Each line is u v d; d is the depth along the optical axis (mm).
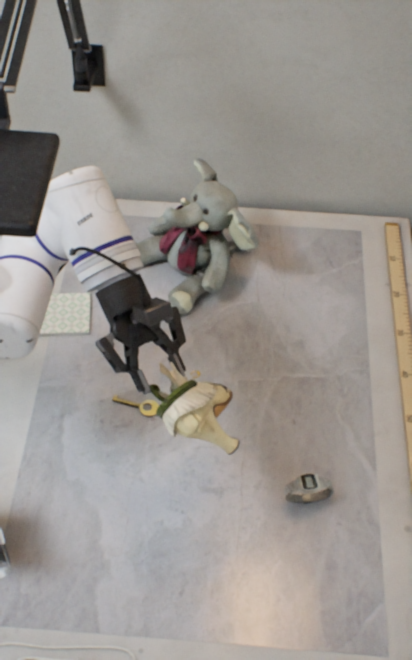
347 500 1523
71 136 1890
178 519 1492
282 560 1451
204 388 1359
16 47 1143
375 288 1831
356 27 1658
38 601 1398
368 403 1650
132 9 1660
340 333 1753
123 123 1856
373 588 1426
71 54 1735
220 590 1416
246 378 1678
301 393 1660
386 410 1642
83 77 1682
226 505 1510
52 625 1375
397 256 1874
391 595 1420
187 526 1484
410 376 1678
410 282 1844
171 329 1412
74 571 1430
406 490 1539
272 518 1497
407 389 1659
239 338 1738
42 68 1769
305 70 1733
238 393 1656
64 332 1725
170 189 1982
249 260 1870
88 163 1942
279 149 1879
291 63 1723
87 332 1728
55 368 1681
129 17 1673
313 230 1932
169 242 1786
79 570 1431
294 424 1616
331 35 1673
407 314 1774
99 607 1394
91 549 1454
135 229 1919
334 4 1626
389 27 1654
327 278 1844
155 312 1294
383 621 1393
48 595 1404
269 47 1700
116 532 1474
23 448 1570
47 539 1463
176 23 1676
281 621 1388
